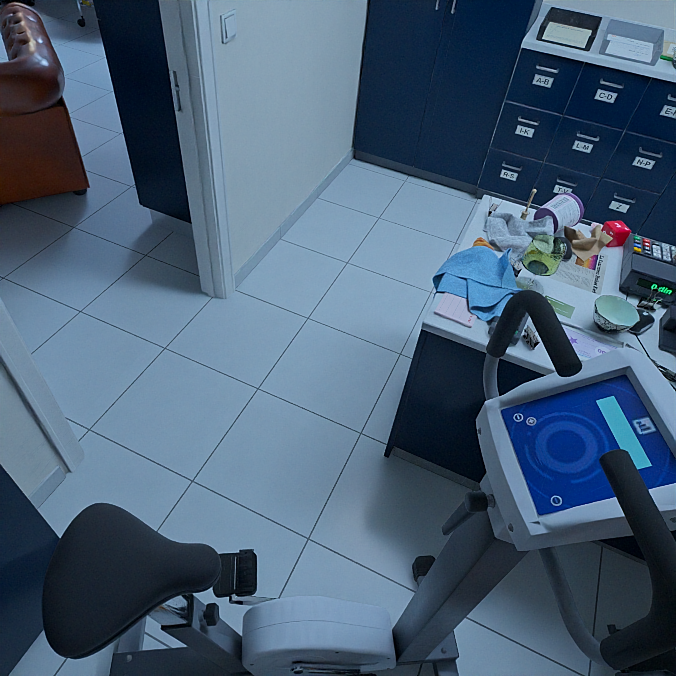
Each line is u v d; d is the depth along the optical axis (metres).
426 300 2.524
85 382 2.063
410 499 1.831
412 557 1.697
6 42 2.488
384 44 2.788
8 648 1.294
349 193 3.100
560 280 1.532
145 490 1.784
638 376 0.662
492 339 0.820
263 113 2.146
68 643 0.750
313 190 2.949
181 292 2.439
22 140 2.458
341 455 1.928
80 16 4.716
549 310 0.681
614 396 0.669
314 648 1.135
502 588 1.652
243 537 1.701
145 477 1.815
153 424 1.958
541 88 2.583
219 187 2.020
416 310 2.472
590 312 1.448
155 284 2.463
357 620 1.240
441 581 1.013
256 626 1.182
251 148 2.159
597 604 1.641
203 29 1.608
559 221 1.611
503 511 0.670
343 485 1.848
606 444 0.638
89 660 1.445
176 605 0.968
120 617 0.778
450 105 2.852
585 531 0.605
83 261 2.534
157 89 2.169
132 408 1.998
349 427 2.011
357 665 1.312
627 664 0.533
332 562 1.668
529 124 2.716
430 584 1.085
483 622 1.582
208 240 2.196
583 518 0.589
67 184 2.758
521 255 1.562
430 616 1.089
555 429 0.673
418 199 3.110
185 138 1.886
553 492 0.629
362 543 1.716
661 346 1.365
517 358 1.323
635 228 2.836
